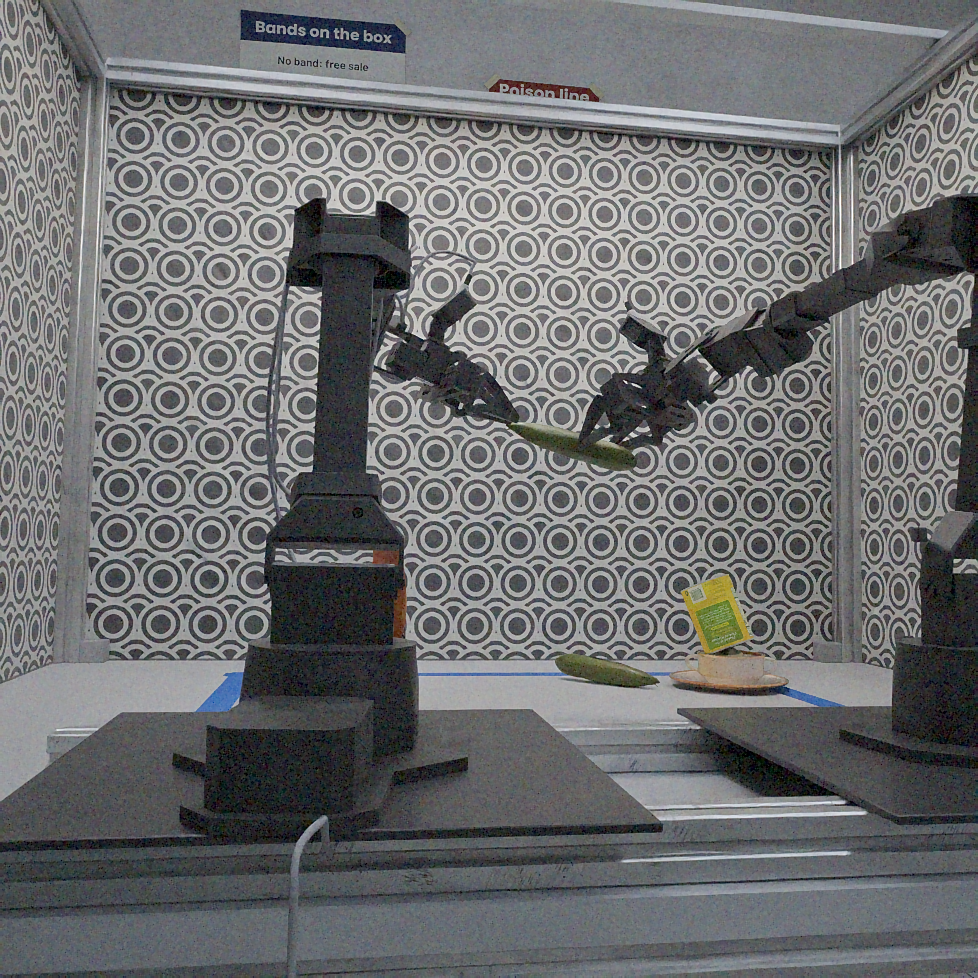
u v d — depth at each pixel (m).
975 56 1.488
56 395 1.524
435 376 1.156
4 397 1.295
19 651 1.384
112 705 1.154
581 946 0.542
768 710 0.926
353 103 1.690
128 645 1.599
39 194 1.414
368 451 1.683
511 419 1.190
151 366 1.634
